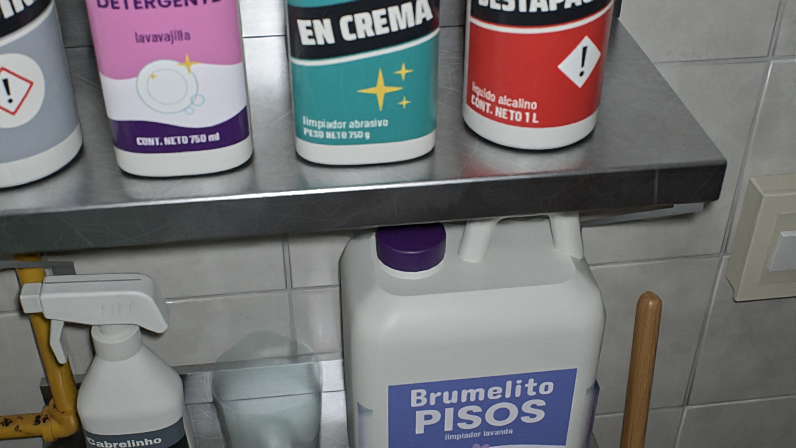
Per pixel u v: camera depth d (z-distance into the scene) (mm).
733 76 802
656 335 928
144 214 545
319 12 513
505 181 564
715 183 585
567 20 534
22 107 527
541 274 707
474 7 556
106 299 674
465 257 718
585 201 580
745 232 879
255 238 834
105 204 539
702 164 576
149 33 506
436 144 591
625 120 616
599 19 546
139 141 544
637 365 943
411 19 522
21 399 906
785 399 1049
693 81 800
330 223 565
